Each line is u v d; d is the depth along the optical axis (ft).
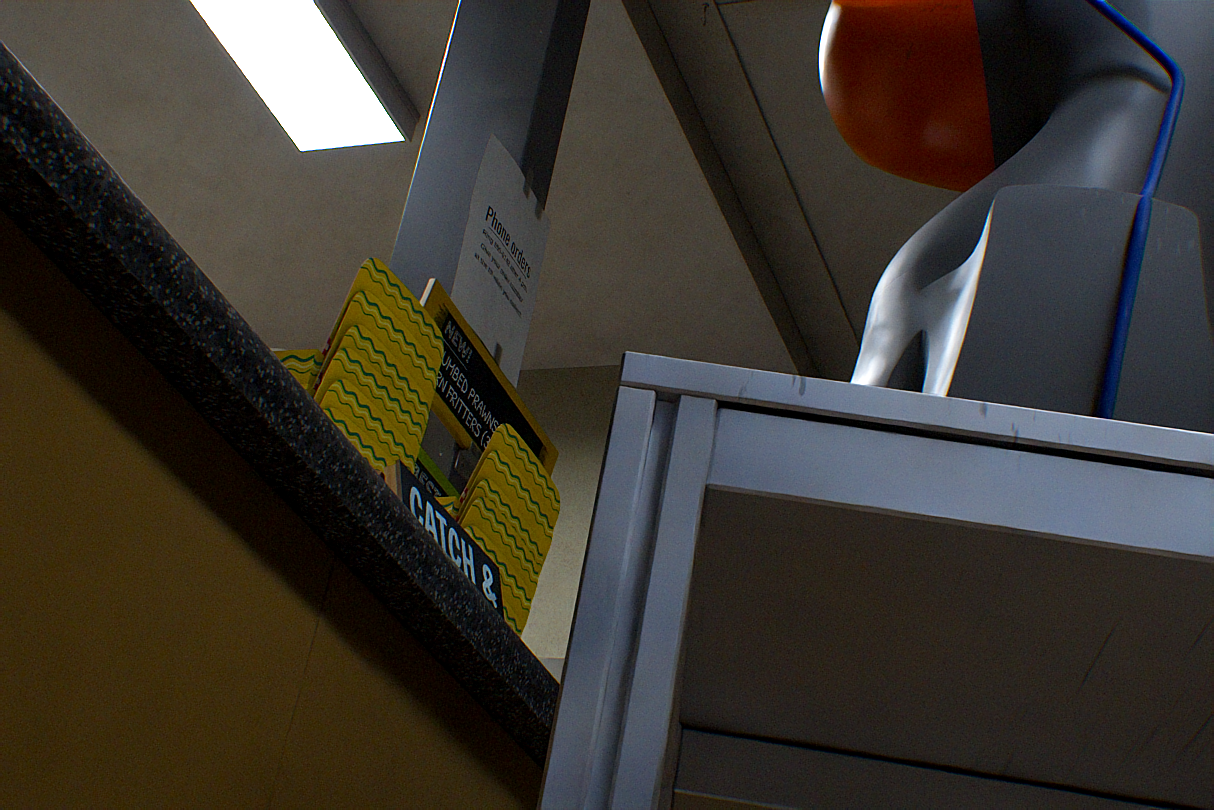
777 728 3.319
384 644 3.247
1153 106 3.097
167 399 2.694
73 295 2.512
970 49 3.310
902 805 3.301
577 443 15.742
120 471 2.587
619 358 15.951
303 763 2.990
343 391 5.682
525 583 6.879
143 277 2.522
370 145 13.557
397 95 13.296
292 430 2.847
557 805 2.132
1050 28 3.252
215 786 2.765
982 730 3.177
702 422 2.386
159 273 2.546
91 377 2.539
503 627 3.480
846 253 14.900
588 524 15.267
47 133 2.339
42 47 13.659
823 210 14.480
